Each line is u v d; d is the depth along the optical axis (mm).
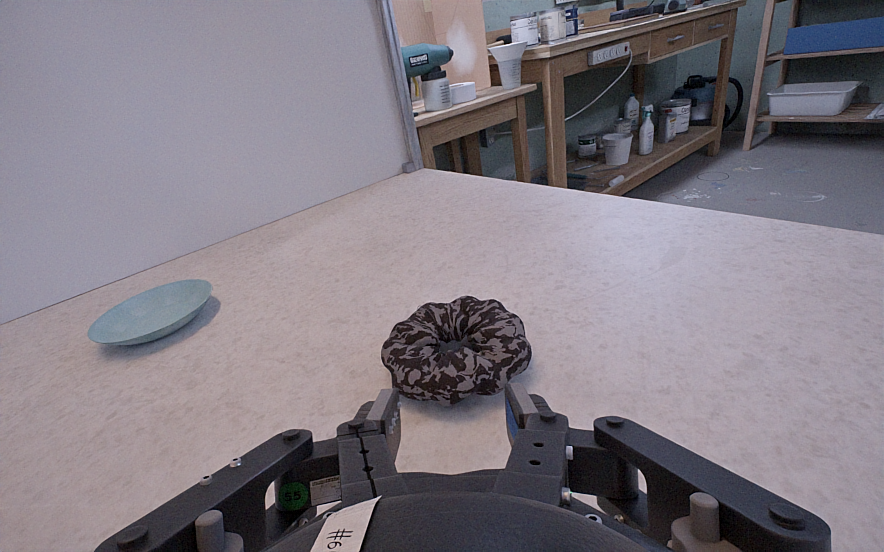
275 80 653
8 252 516
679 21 2078
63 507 263
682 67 3357
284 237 630
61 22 493
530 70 1702
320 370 338
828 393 239
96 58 520
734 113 3126
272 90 654
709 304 325
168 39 559
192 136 604
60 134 518
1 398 383
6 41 470
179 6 557
